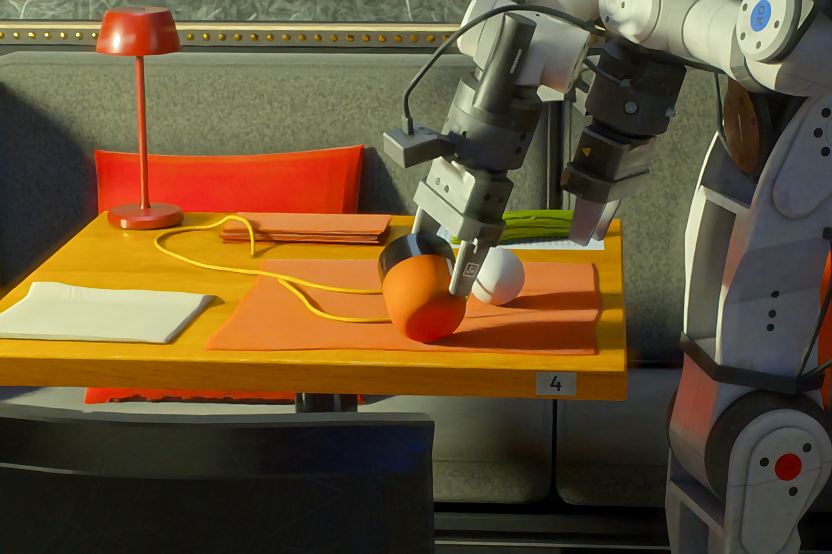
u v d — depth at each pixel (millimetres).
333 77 2934
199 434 1505
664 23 1928
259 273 2369
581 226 2093
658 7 1928
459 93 2003
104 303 2232
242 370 2033
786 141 2015
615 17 1988
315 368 2025
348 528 1563
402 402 2863
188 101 2957
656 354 2998
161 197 2896
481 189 2004
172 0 3097
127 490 1538
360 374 2022
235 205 2880
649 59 2007
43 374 2054
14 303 2250
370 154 2955
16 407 1548
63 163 2994
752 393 2097
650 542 2680
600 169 2043
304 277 2361
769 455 2069
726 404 2100
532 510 2700
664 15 1927
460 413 2811
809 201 2026
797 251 2053
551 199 2968
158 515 1544
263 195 2883
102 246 2523
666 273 2964
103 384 2050
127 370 2044
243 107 2952
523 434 2735
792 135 2015
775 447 2069
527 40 1934
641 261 2963
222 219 2676
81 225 3014
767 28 1751
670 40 1932
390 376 2020
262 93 2945
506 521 2675
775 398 2093
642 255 2960
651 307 2978
